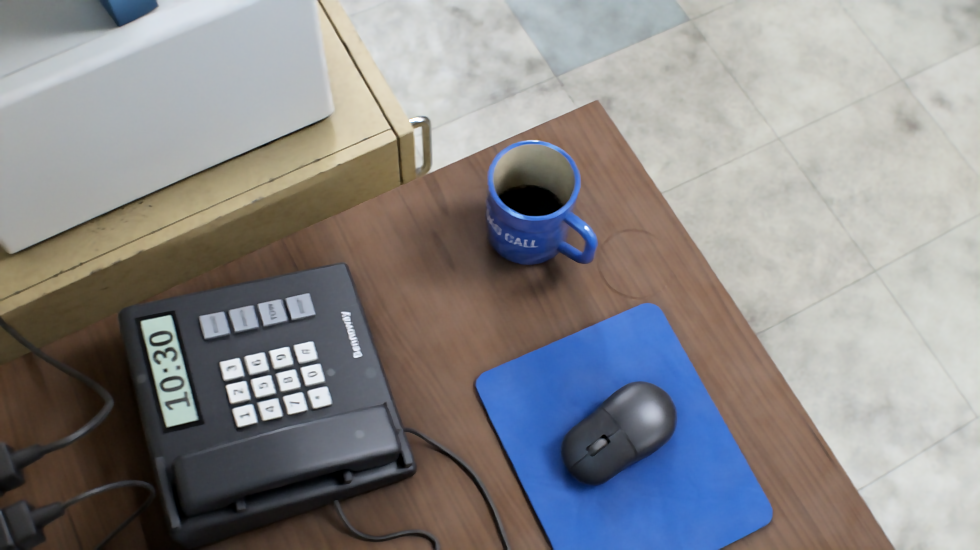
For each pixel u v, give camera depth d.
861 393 1.756
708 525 0.914
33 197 0.965
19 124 0.876
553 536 0.907
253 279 1.007
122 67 0.882
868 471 1.699
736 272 1.845
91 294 1.058
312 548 0.901
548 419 0.952
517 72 2.012
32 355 0.968
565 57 2.030
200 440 0.877
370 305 0.998
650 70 2.023
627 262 1.024
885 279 1.847
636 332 0.989
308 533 0.907
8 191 0.940
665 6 2.090
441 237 1.030
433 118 1.964
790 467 0.941
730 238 1.873
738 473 0.934
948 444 1.720
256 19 0.916
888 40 2.073
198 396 0.895
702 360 0.983
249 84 0.987
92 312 1.087
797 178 1.930
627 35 2.057
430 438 0.937
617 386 0.966
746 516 0.918
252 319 0.936
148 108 0.944
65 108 0.888
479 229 1.035
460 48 2.033
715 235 1.875
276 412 0.900
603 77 2.013
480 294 1.006
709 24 2.074
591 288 1.012
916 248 1.875
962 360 1.785
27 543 0.706
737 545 0.911
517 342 0.986
